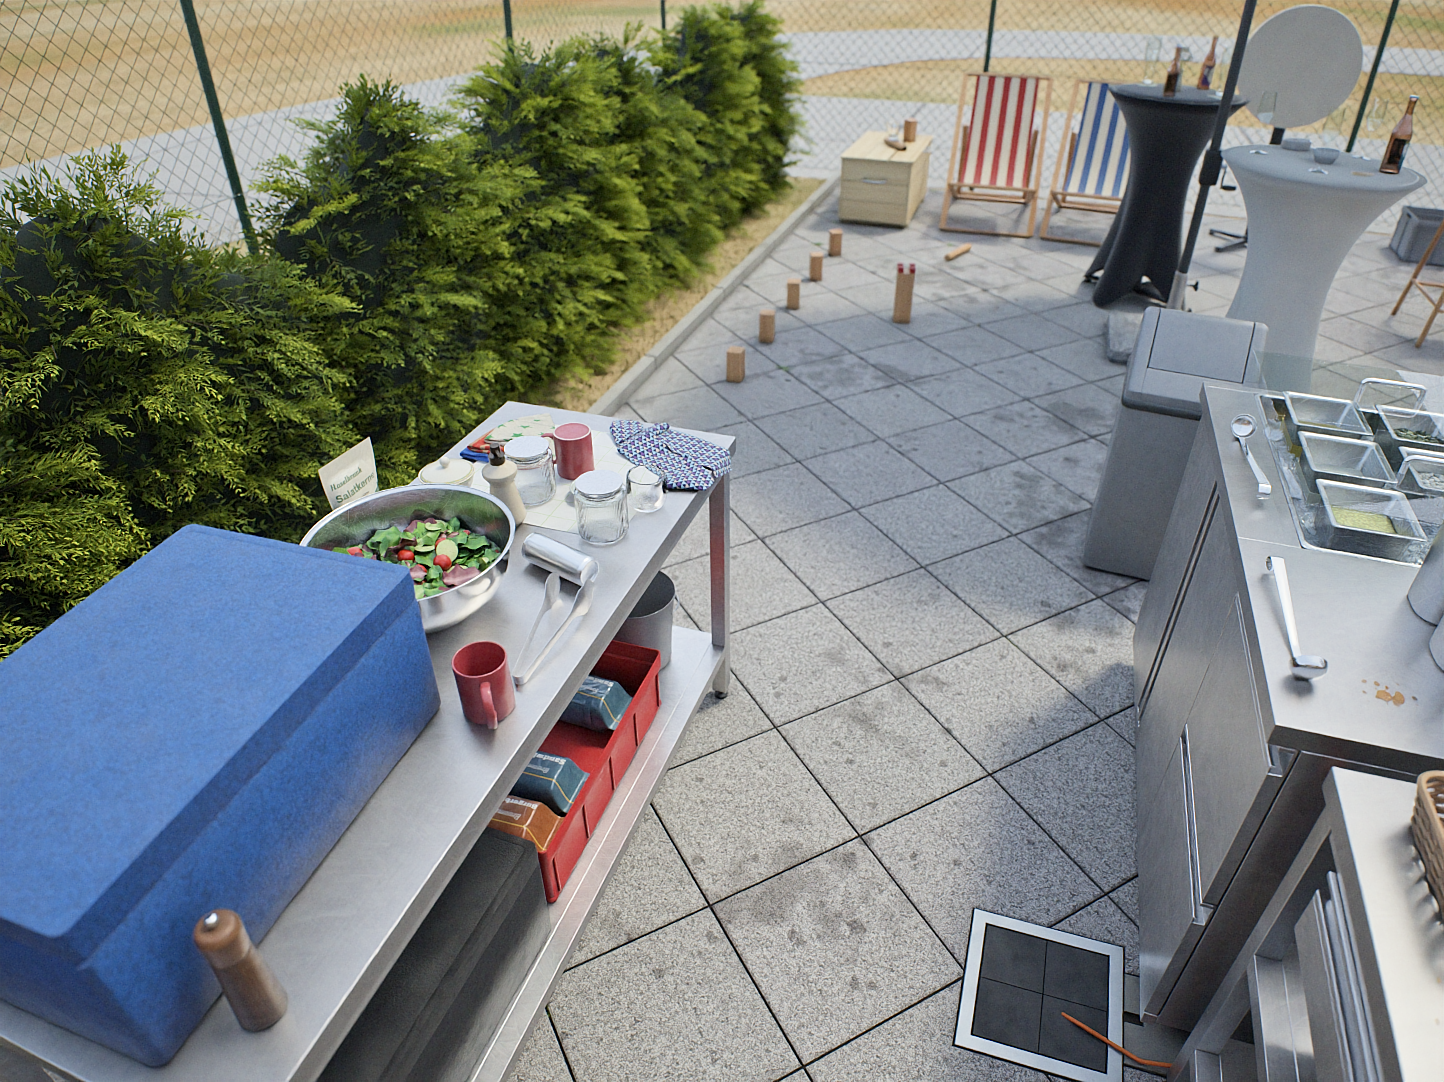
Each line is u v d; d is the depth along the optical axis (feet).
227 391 7.738
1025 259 18.884
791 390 13.673
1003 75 20.949
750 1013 5.929
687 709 7.324
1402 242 19.398
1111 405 13.262
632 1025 5.863
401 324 10.011
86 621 3.831
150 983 2.971
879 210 20.503
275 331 8.381
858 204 20.583
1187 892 5.167
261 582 4.060
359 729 3.931
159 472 7.268
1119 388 13.747
